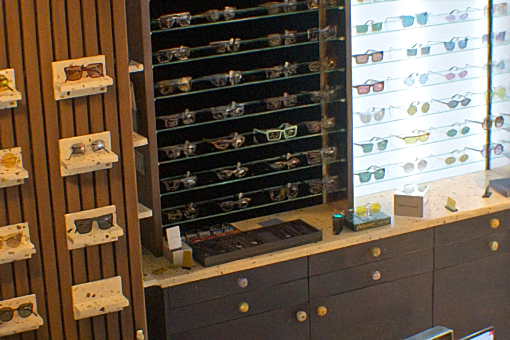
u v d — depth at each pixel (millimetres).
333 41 5368
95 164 4112
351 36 5282
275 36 5343
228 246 5167
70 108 4098
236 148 5402
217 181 5403
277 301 5247
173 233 5059
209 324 5136
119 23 4096
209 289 5081
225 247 5169
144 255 5170
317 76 5490
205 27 5184
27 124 4044
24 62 4000
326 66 5460
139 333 4373
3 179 3979
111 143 4198
